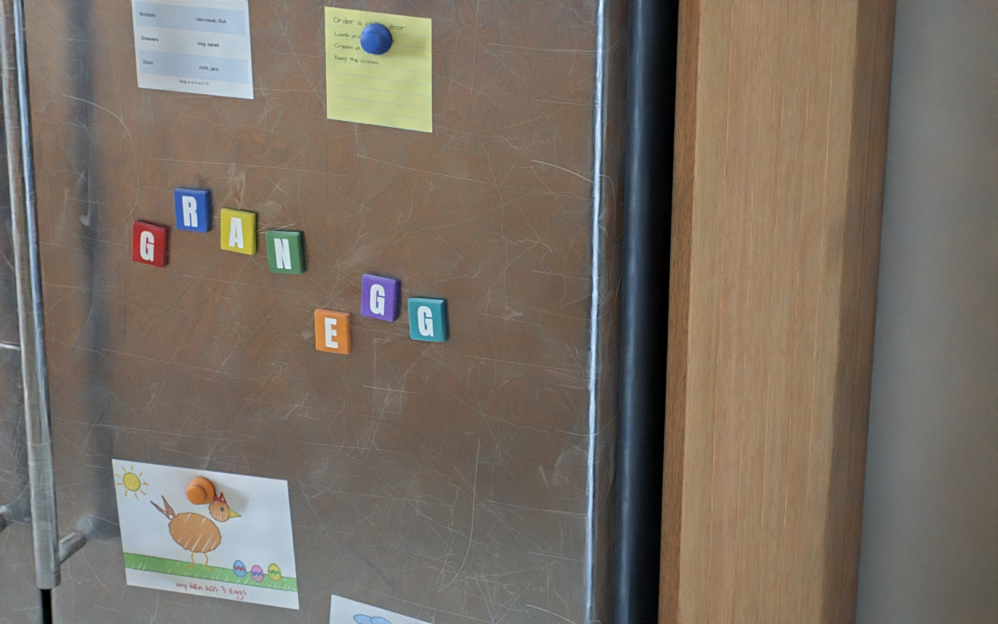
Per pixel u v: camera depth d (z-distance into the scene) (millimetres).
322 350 2062
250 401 2115
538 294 1974
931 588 2753
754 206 2164
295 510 2136
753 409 2260
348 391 2074
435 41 1934
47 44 2072
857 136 2472
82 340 2162
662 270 2098
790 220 2282
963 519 2710
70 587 2261
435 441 2058
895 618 2783
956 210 2595
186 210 2066
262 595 2179
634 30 1955
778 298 2284
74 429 2198
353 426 2084
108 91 2065
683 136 1985
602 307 1969
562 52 1895
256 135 2024
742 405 2227
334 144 1999
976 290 2616
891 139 2596
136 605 2238
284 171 2026
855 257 2540
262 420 2117
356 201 2009
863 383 2659
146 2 2021
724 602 2266
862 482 2727
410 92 1956
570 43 1890
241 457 2139
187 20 2012
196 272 2092
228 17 1996
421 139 1967
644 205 2028
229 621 2204
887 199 2620
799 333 2374
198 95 2033
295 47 1983
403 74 1953
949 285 2626
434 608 2115
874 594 2783
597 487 2025
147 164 2074
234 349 2104
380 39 1936
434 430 2054
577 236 1943
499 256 1976
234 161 2041
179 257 2093
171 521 2190
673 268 2028
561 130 1918
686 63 1963
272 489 2137
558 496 2030
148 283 2115
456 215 1978
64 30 2061
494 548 2071
